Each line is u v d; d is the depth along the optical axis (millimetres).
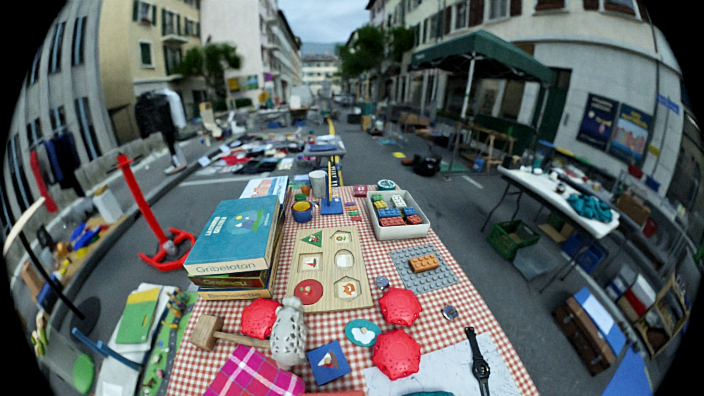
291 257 536
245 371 273
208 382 238
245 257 347
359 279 466
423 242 601
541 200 1083
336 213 724
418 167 2917
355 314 396
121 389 365
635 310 537
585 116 2811
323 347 326
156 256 1225
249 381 258
